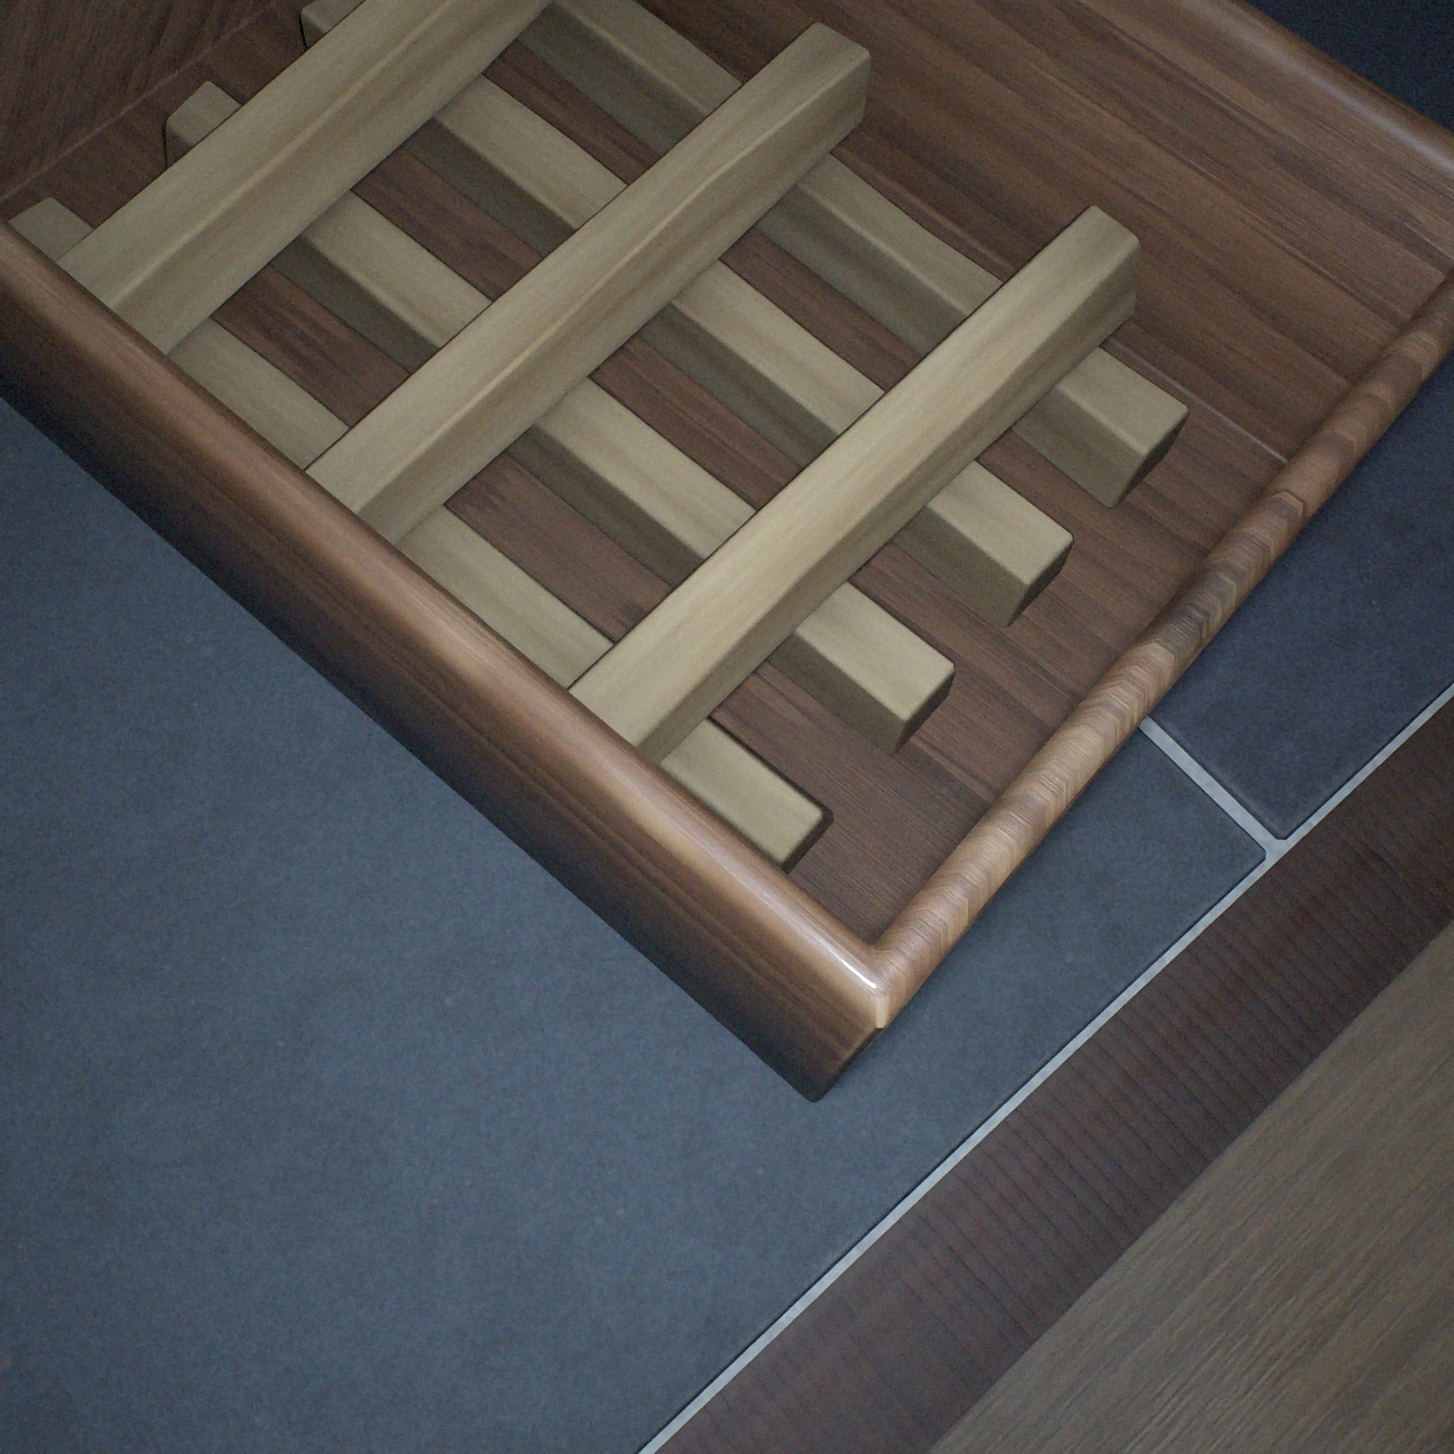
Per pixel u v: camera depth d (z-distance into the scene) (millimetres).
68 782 311
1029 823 212
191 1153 286
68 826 308
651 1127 291
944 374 293
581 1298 280
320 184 321
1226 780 324
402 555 225
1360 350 305
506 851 310
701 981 276
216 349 316
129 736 315
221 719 318
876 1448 276
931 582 328
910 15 322
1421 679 335
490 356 292
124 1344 273
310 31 353
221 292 314
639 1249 283
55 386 278
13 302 244
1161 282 329
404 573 222
